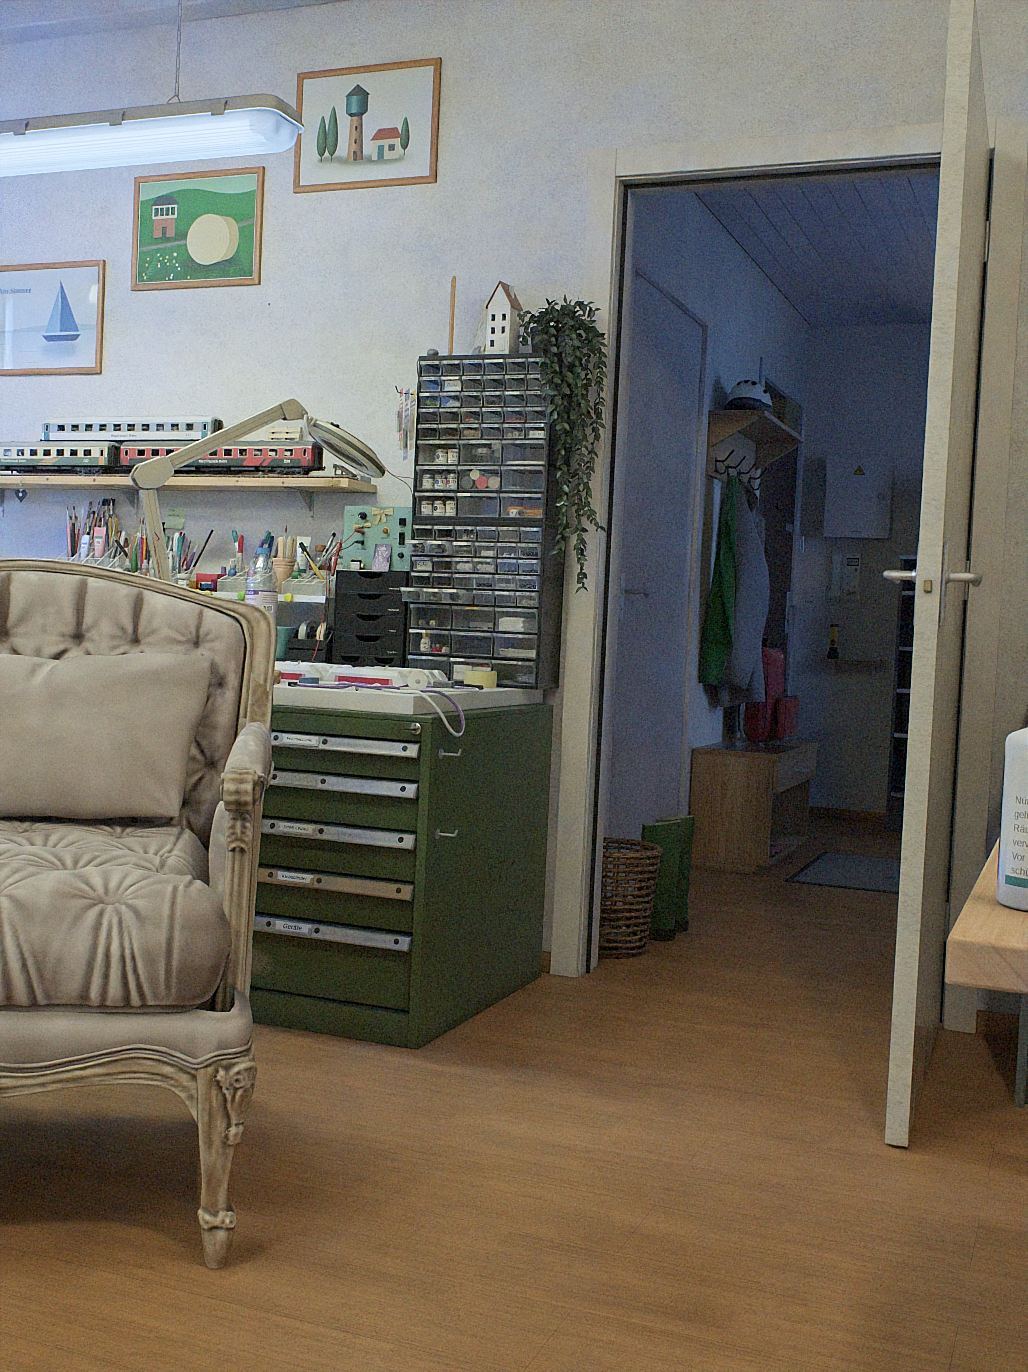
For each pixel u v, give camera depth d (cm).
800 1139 260.4
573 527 370.7
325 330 397.8
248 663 266.0
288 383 402.4
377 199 391.2
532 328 362.3
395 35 388.3
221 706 261.5
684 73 359.3
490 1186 232.0
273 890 318.1
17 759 238.6
